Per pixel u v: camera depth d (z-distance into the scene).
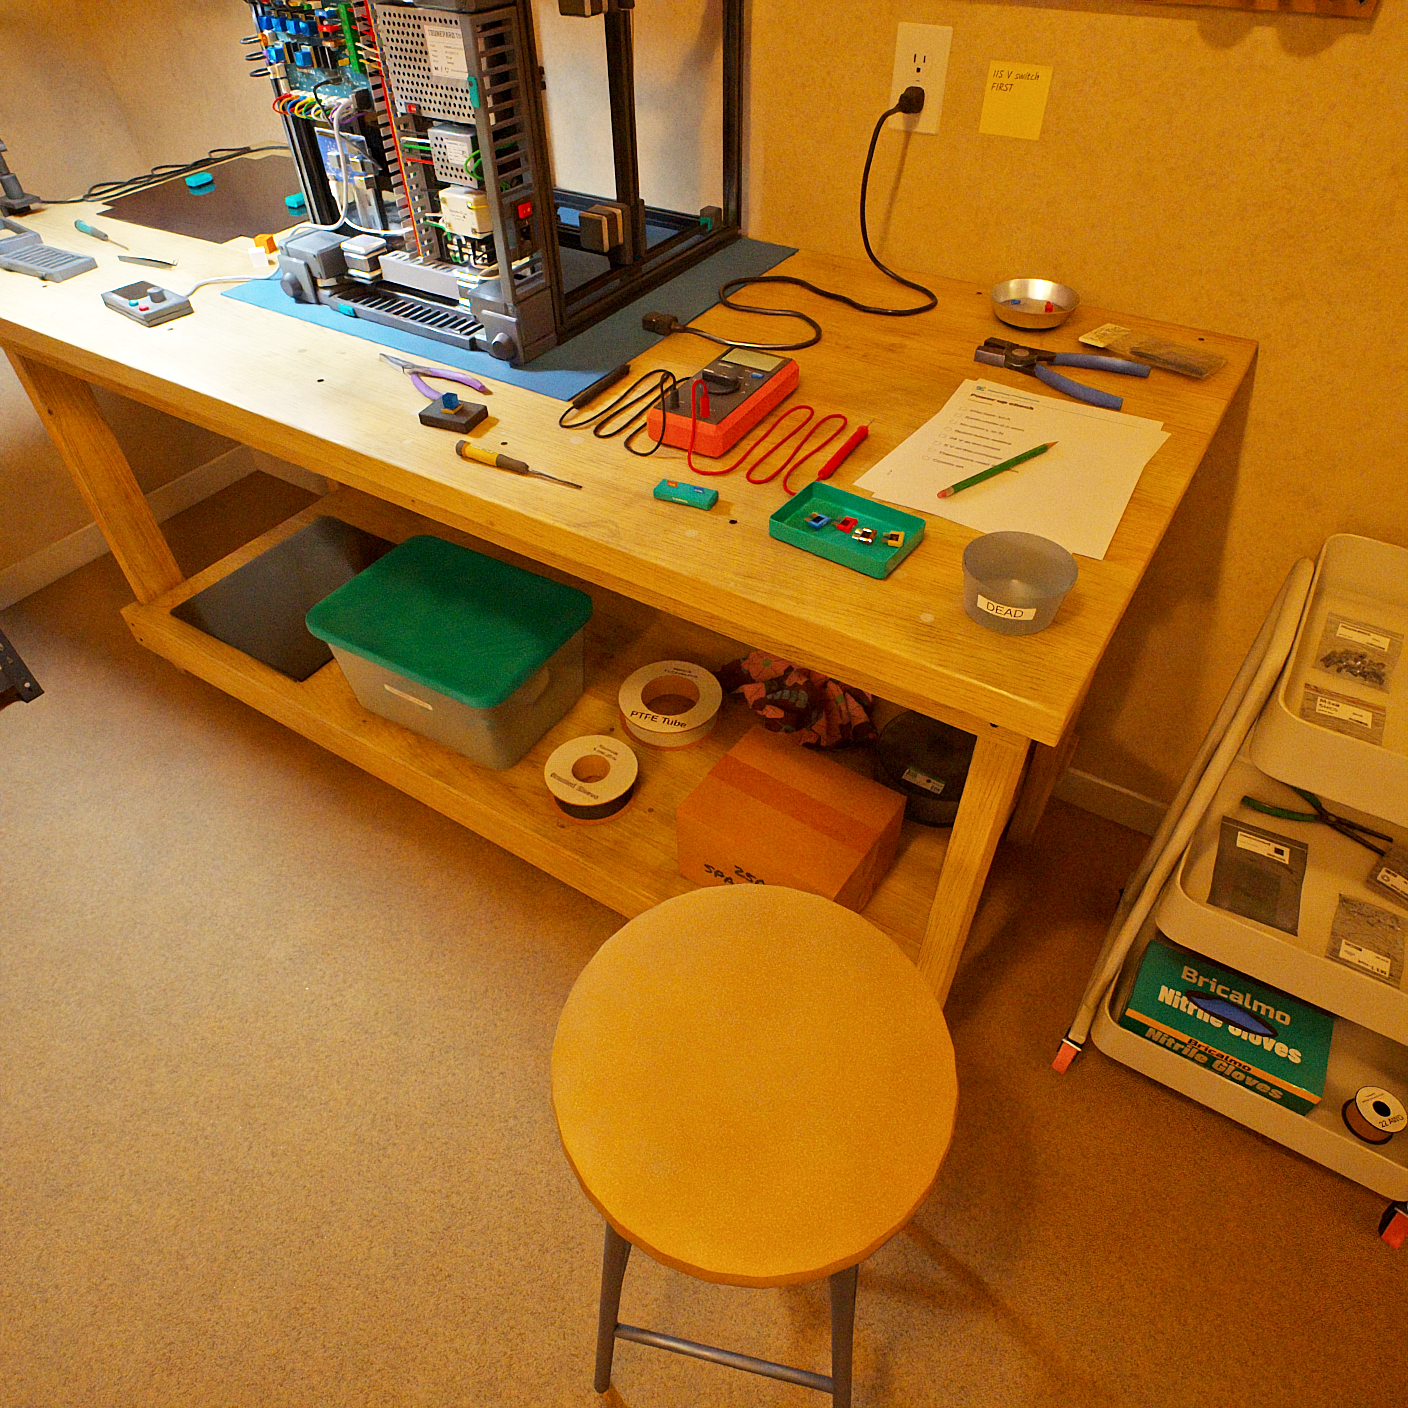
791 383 1.049
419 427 1.025
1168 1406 1.119
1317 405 1.171
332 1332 1.184
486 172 0.979
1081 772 1.714
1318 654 1.038
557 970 1.538
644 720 1.596
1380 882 1.169
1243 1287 1.205
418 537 1.716
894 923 1.361
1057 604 0.748
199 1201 1.296
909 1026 0.785
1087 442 0.980
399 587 1.616
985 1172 1.308
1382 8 0.935
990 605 0.750
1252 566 1.332
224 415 1.098
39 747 1.911
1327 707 0.982
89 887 1.667
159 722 1.957
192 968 1.550
